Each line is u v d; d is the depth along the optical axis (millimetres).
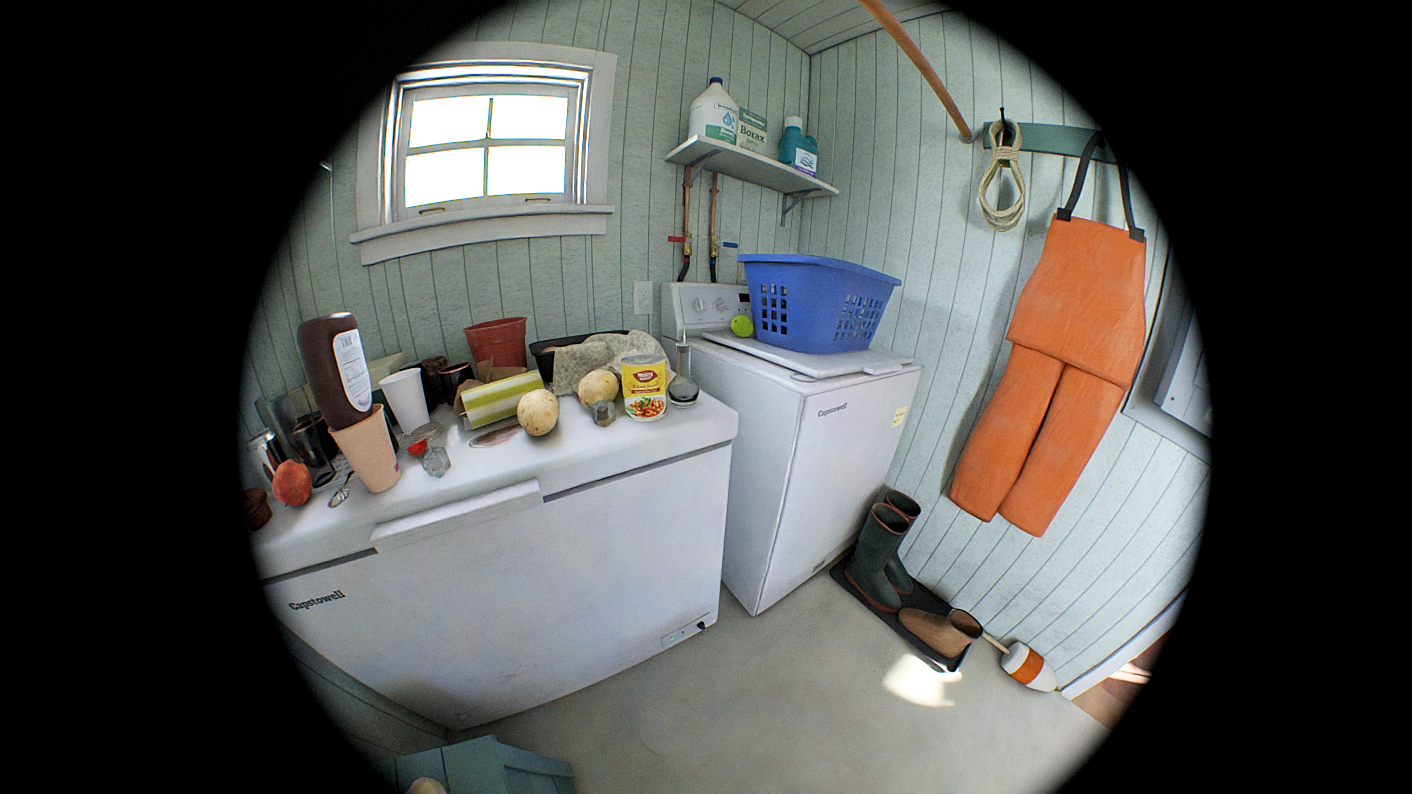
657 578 651
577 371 653
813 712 701
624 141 656
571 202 717
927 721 614
